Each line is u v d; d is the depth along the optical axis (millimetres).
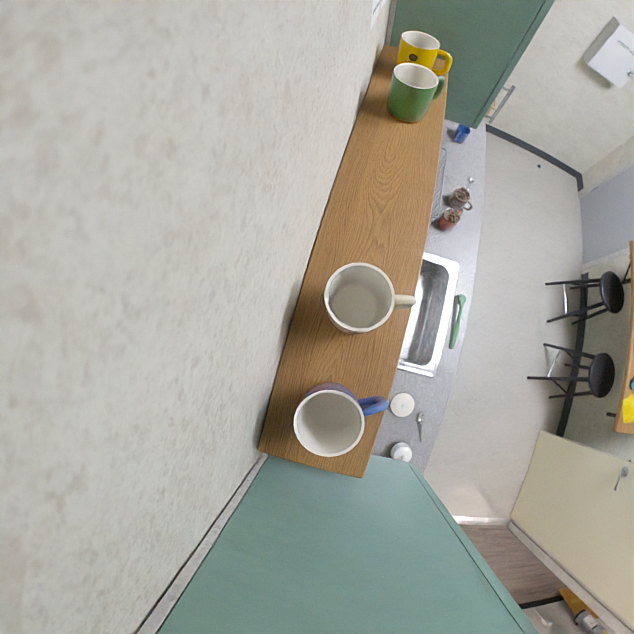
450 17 358
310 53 147
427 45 399
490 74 472
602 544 887
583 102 1341
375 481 460
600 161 1788
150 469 113
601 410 1537
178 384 132
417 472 547
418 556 250
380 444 1141
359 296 413
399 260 424
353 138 446
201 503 196
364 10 220
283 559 212
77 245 54
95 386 72
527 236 2150
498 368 2050
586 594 780
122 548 86
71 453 61
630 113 1110
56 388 55
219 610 129
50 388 53
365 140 446
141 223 77
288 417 405
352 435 338
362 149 444
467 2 304
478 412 2022
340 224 430
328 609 157
